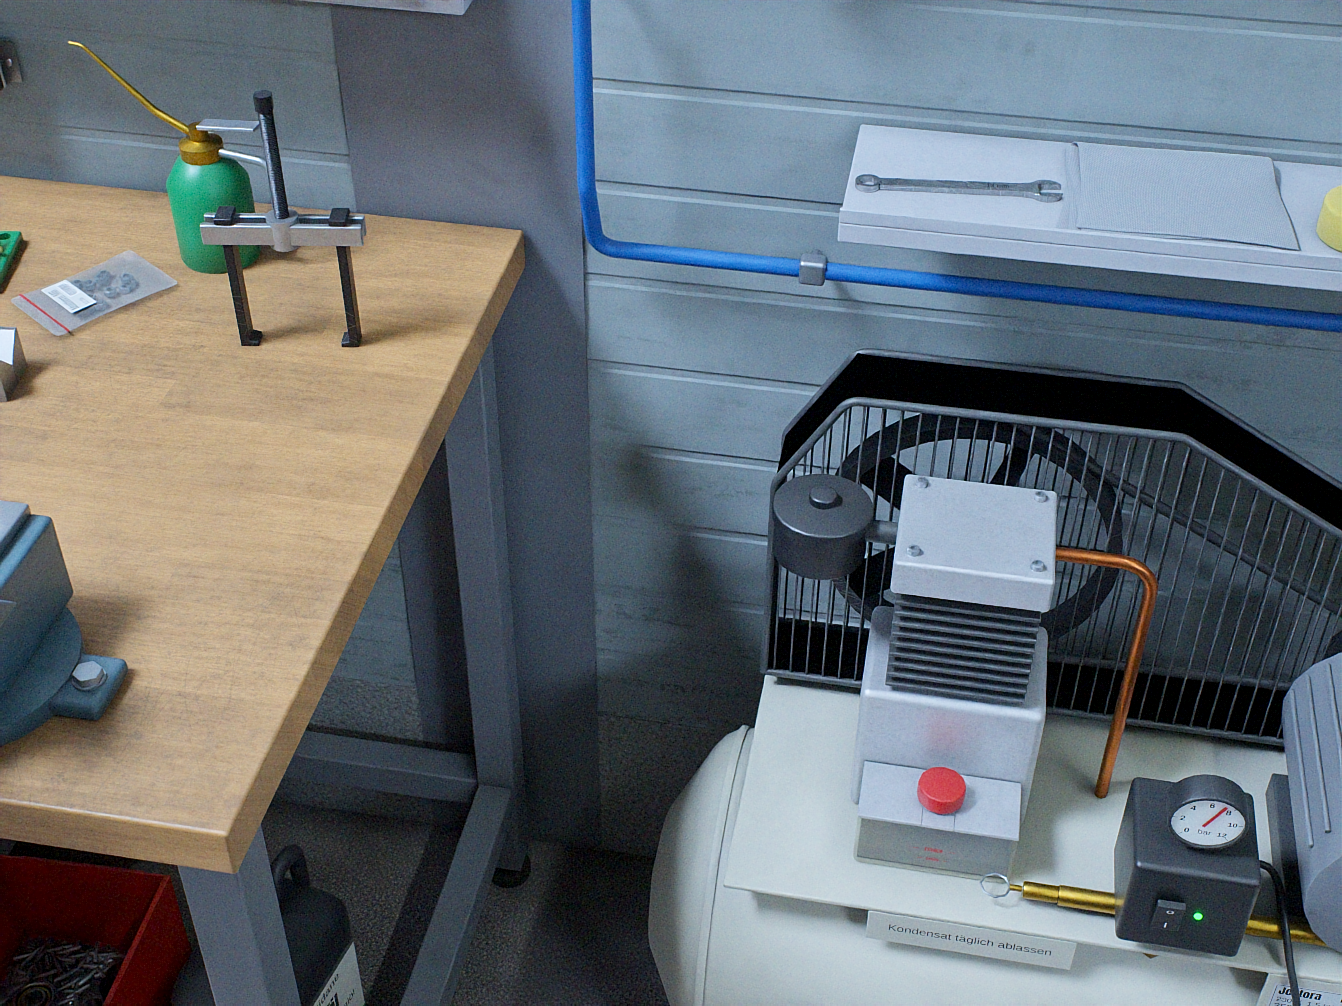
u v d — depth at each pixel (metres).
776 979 1.584
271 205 1.651
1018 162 1.441
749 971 1.587
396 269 1.565
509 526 1.868
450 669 2.030
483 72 1.528
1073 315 1.578
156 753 1.117
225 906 1.204
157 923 1.953
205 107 1.608
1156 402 1.485
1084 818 1.596
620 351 1.697
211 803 1.085
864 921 1.569
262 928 1.238
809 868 1.550
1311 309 1.531
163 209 1.643
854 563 1.464
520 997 2.028
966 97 1.463
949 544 1.424
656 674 1.976
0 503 1.157
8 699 1.131
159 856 1.093
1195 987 1.528
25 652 1.149
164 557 1.263
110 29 1.574
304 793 2.232
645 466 1.784
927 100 1.471
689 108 1.517
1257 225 1.350
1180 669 1.664
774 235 1.582
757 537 1.819
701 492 1.792
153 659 1.182
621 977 2.050
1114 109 1.446
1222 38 1.392
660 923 1.658
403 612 1.988
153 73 1.595
